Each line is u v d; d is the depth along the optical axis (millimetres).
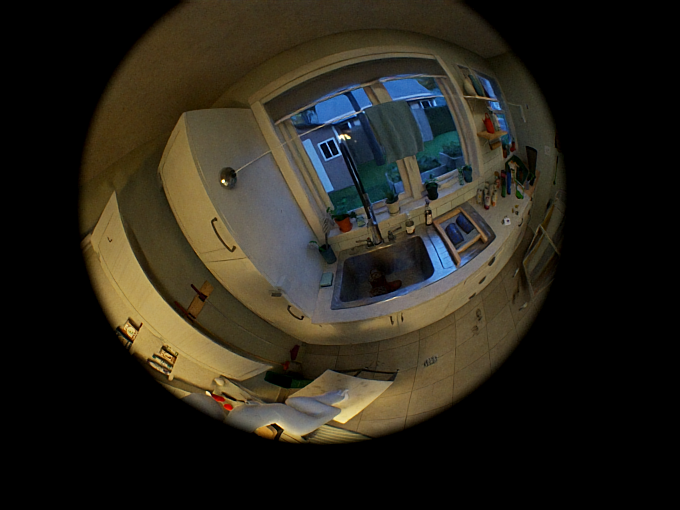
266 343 830
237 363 263
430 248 772
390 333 786
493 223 478
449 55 314
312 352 1020
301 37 531
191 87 431
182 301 430
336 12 240
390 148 433
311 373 669
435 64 490
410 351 579
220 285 839
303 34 495
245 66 642
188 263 663
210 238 568
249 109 847
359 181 917
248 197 670
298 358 894
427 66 533
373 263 1083
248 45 403
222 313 657
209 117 506
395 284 940
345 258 1098
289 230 889
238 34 234
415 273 964
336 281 926
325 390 159
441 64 441
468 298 571
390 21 262
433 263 666
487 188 622
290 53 671
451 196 886
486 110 438
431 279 585
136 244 222
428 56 453
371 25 393
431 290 527
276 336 990
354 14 254
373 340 873
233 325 704
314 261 1015
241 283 672
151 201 468
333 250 1218
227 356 257
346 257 1103
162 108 314
